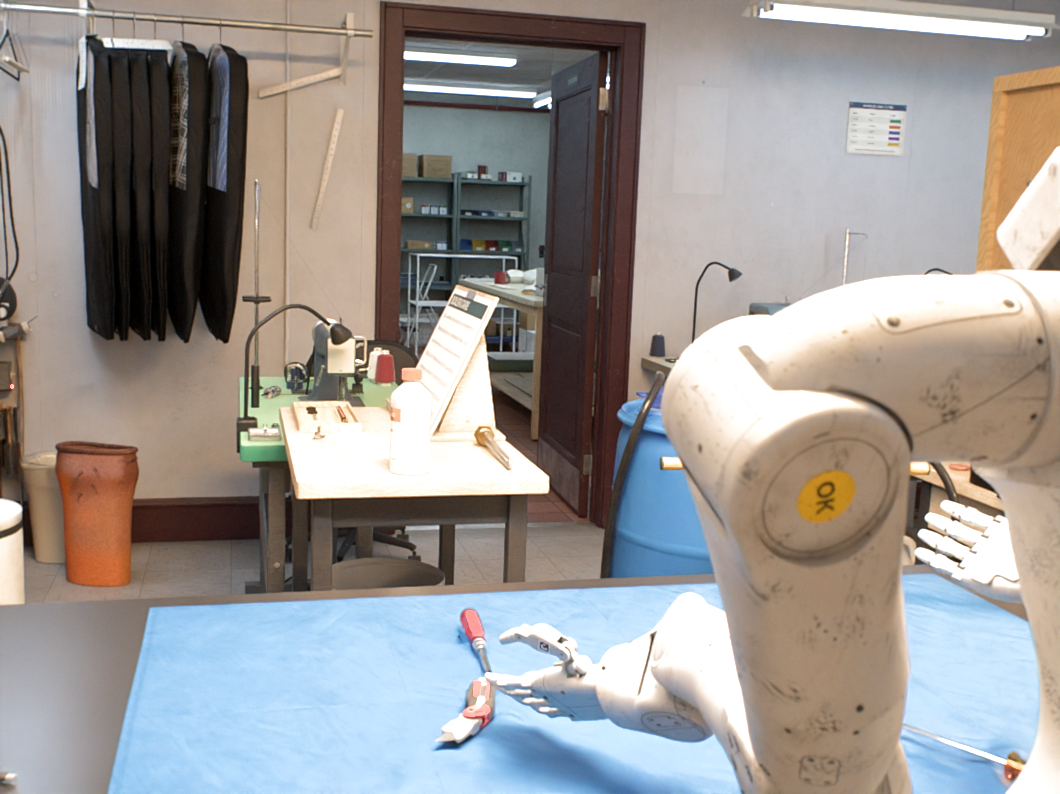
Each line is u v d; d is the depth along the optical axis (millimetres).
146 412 4560
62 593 3976
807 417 524
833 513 552
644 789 1152
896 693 609
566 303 5483
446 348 2586
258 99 4480
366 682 1392
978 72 5207
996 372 546
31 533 4510
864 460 541
